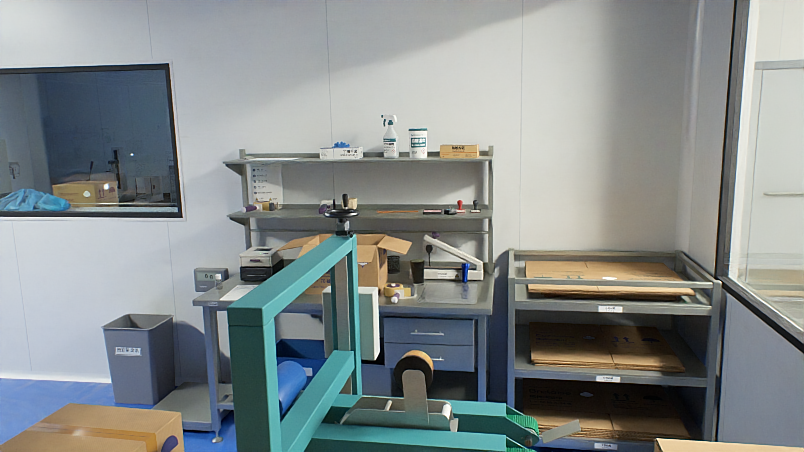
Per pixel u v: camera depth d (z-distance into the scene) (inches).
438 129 146.79
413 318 126.22
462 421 67.94
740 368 109.23
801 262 229.98
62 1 156.99
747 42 114.69
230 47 151.80
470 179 147.59
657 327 146.34
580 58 138.75
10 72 162.75
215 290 139.09
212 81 154.09
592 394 140.40
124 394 159.28
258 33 150.03
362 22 145.40
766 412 98.48
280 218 157.45
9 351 178.24
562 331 141.96
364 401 68.94
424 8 142.50
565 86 140.32
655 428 125.10
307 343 152.48
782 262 231.06
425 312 123.84
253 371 51.12
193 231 162.14
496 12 140.03
